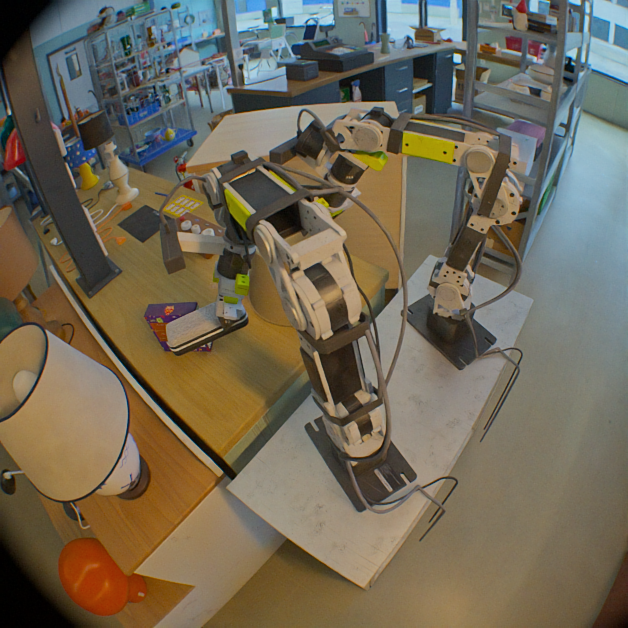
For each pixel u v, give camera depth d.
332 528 0.600
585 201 2.834
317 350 0.457
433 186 2.960
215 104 5.150
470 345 0.848
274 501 0.637
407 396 0.782
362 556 0.560
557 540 1.171
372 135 0.585
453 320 0.817
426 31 3.857
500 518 1.288
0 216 0.767
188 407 0.764
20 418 0.361
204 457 0.690
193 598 0.843
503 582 1.091
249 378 0.813
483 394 0.771
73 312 1.095
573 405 1.601
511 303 0.941
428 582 1.138
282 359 0.845
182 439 0.716
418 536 1.278
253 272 0.893
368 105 1.826
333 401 0.553
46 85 5.103
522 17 1.275
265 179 0.497
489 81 5.583
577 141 3.811
